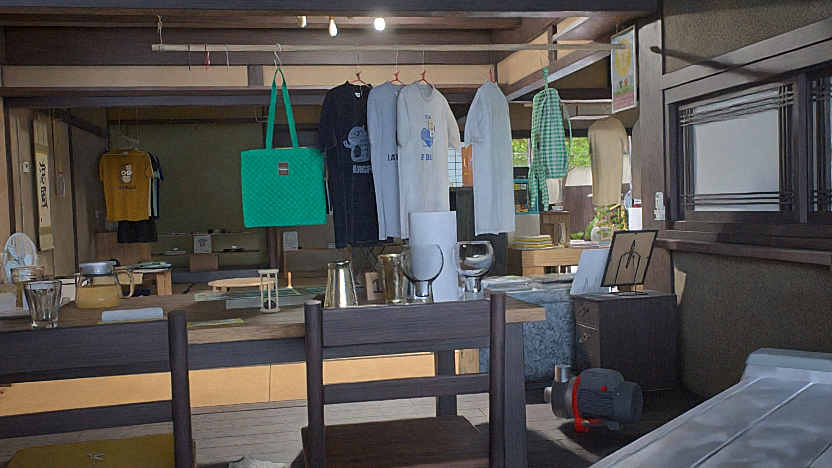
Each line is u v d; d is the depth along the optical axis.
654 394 3.781
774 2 3.089
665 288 4.002
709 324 3.634
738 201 3.454
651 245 3.925
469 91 6.810
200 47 3.810
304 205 3.912
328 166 3.788
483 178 3.921
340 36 6.675
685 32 3.743
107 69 6.442
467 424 1.936
